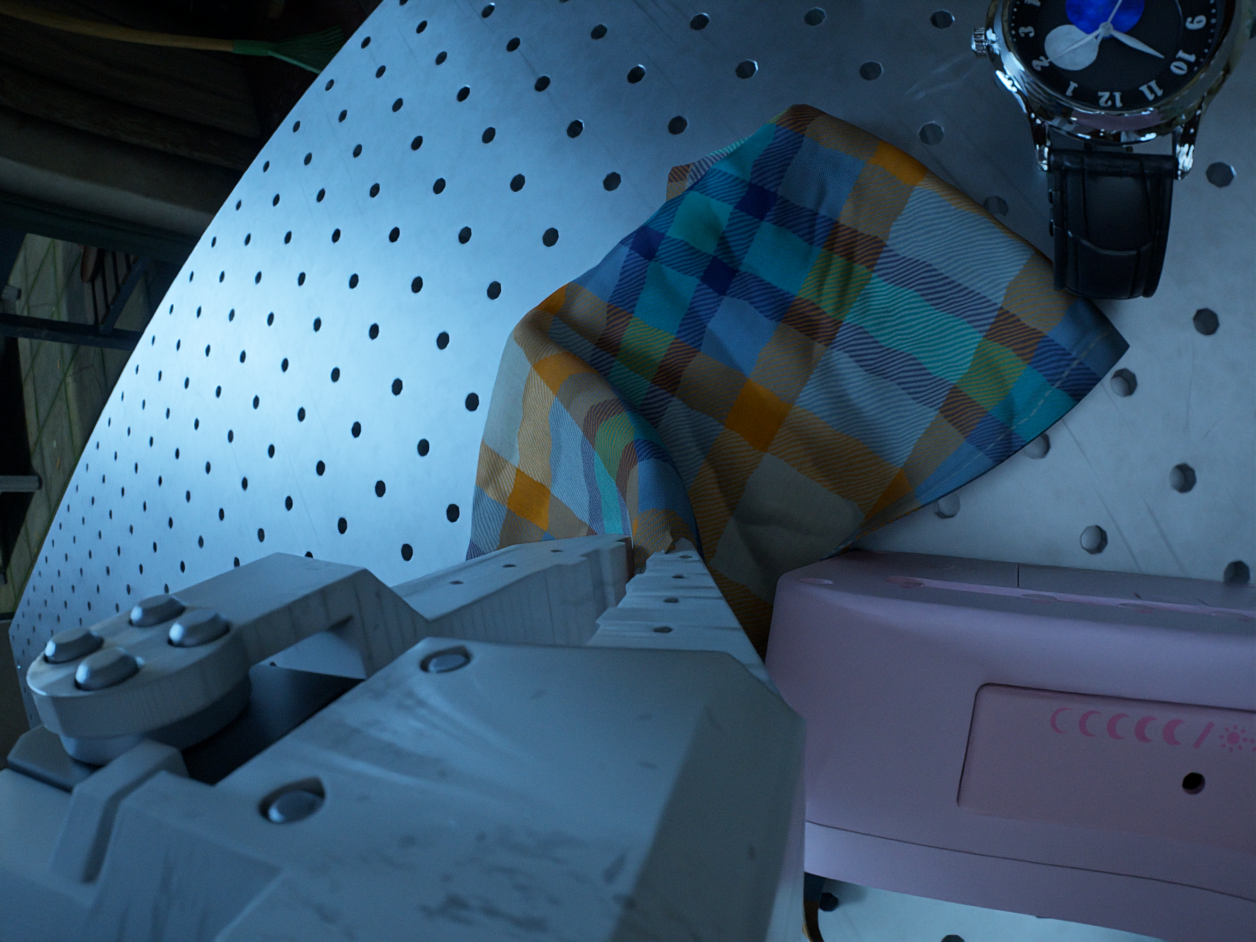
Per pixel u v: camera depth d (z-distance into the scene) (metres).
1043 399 0.135
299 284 0.281
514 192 0.224
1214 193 0.129
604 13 0.210
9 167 1.081
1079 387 0.130
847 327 0.172
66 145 1.200
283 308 0.284
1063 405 0.131
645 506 0.127
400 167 0.251
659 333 0.194
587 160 0.211
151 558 0.345
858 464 0.171
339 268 0.266
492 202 0.229
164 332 0.343
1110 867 0.078
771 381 0.180
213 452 0.310
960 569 0.135
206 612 0.059
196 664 0.052
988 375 0.149
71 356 2.299
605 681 0.054
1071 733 0.081
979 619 0.090
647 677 0.054
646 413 0.197
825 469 0.175
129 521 0.361
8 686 0.706
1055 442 0.150
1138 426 0.141
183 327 0.331
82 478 0.405
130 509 0.360
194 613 0.059
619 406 0.160
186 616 0.059
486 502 0.213
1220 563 0.130
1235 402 0.129
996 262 0.147
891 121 0.167
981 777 0.087
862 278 0.169
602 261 0.197
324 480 0.267
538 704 0.051
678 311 0.190
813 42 0.177
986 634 0.089
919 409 0.162
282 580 0.071
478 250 0.231
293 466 0.277
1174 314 0.136
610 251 0.196
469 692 0.053
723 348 0.186
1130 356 0.141
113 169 1.287
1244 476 0.128
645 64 0.202
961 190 0.160
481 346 0.229
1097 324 0.134
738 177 0.173
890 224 0.162
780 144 0.166
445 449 0.236
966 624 0.090
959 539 0.161
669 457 0.145
